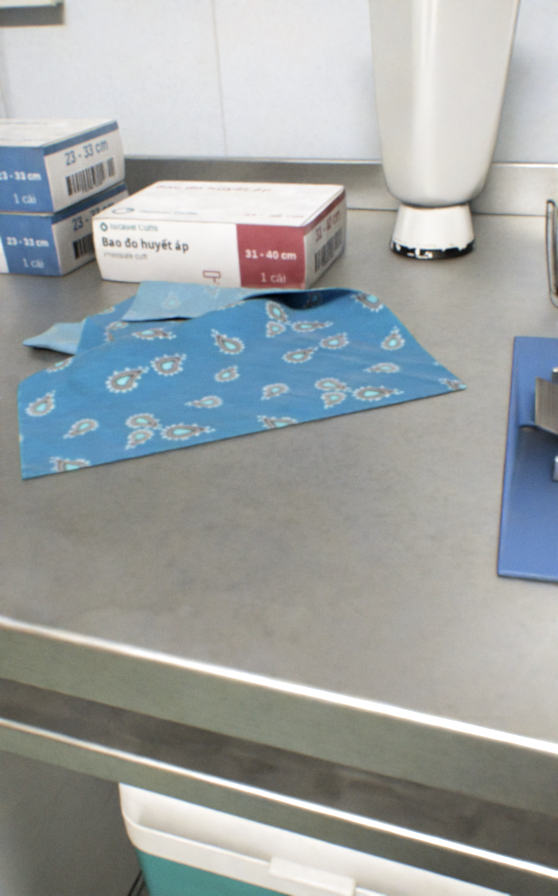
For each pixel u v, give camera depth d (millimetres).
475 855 378
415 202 608
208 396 441
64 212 625
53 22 789
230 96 770
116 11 764
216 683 272
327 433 402
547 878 368
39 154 590
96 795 913
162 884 726
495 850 377
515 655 268
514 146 710
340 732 263
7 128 666
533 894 377
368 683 261
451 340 493
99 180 661
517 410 407
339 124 750
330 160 755
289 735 273
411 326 515
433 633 279
